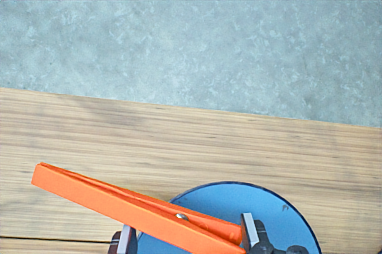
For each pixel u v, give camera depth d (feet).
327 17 4.396
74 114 1.507
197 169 1.575
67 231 1.488
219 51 4.183
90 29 3.977
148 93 4.047
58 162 1.492
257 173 1.614
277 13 4.303
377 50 4.480
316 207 1.650
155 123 1.555
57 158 1.491
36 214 1.472
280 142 1.635
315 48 4.360
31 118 1.482
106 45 3.997
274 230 1.598
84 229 1.498
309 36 4.353
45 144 1.486
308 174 1.650
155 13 4.089
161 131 1.558
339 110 4.378
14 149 1.468
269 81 4.260
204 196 1.532
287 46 4.308
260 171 1.617
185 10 4.141
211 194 1.537
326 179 1.662
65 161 1.496
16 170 1.467
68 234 1.488
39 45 3.893
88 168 1.508
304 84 4.323
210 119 1.591
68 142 1.500
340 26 4.417
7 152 1.464
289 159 1.639
